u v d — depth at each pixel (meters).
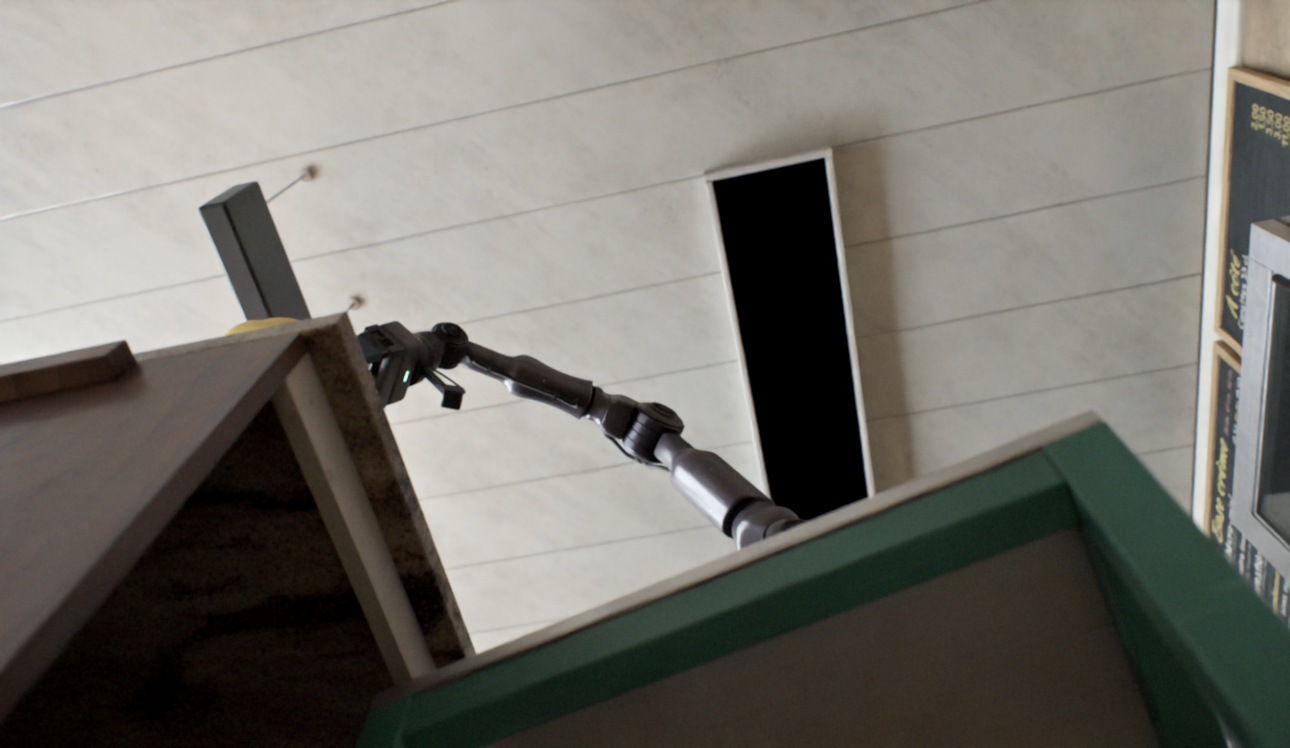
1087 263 2.256
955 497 0.569
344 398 0.746
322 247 2.289
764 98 2.109
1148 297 2.289
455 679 0.664
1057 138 2.130
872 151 2.154
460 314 2.356
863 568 0.566
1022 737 0.674
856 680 0.655
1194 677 0.429
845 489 2.503
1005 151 2.146
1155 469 2.498
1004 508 0.545
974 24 2.030
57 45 2.101
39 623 0.419
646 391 2.436
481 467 2.551
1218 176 2.135
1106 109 2.100
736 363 2.395
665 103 2.120
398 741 0.632
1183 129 2.114
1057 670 0.646
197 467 0.556
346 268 2.312
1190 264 2.250
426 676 0.679
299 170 2.200
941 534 0.554
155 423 0.611
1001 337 2.345
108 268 2.329
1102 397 2.410
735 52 2.067
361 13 2.053
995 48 2.050
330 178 2.215
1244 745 0.390
